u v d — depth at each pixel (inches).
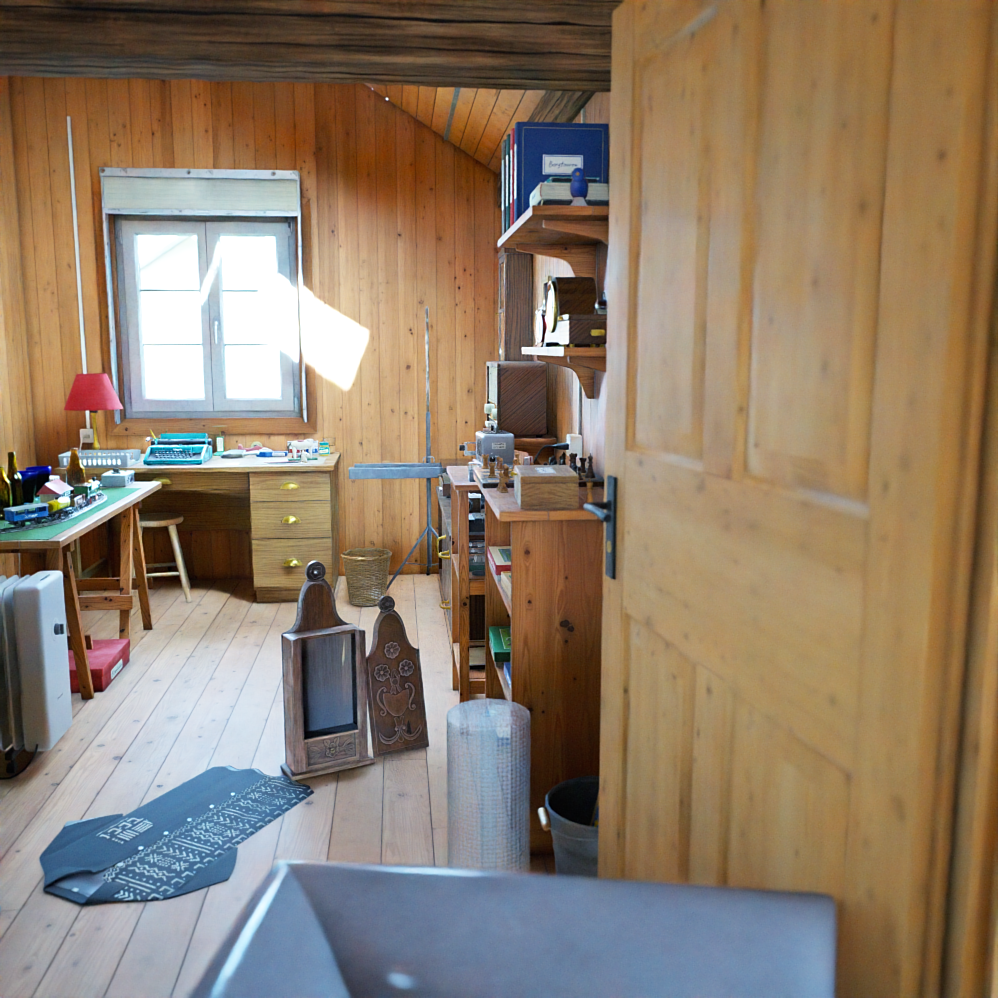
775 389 53.14
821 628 49.32
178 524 220.84
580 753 101.19
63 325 213.30
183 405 218.50
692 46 61.82
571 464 118.76
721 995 42.16
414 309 220.54
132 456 214.02
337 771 123.22
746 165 55.25
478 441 138.44
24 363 211.02
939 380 40.12
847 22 45.61
